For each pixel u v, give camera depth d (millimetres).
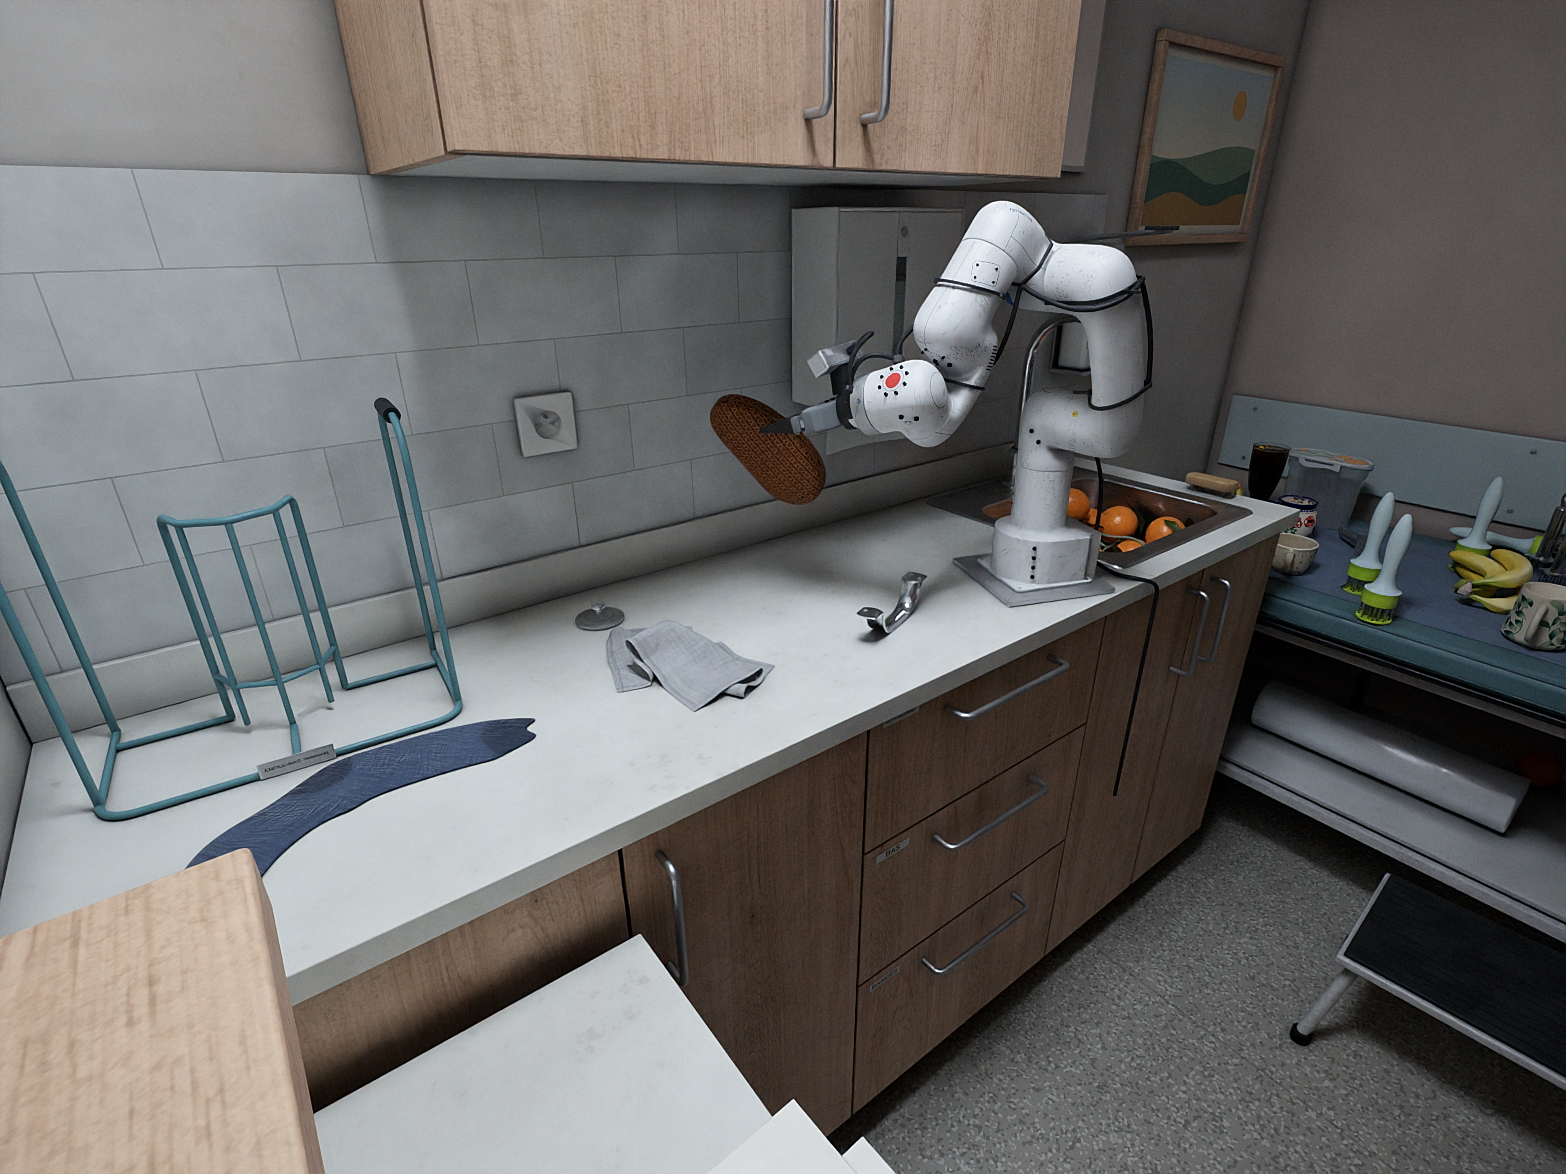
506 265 985
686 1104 630
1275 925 1717
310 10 801
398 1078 652
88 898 650
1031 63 987
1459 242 1773
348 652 1017
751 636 1058
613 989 726
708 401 1227
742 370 1245
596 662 998
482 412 1026
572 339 1066
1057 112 1042
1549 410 1726
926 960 1221
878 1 830
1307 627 1595
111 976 163
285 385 887
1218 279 2038
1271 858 1899
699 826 824
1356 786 1775
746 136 791
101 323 778
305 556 867
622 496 1191
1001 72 962
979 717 1089
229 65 778
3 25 683
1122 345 943
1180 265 1910
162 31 742
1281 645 2313
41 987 160
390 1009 669
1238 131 1853
